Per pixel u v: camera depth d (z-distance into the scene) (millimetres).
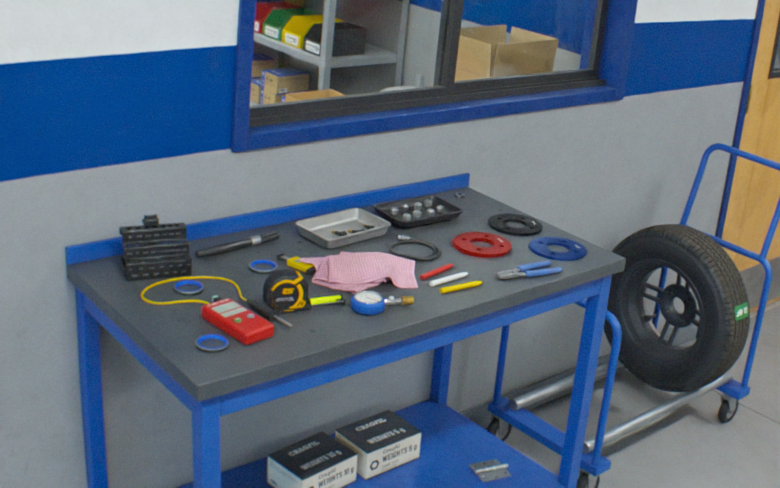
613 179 3529
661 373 3452
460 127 2922
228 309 2000
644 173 3653
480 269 2441
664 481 3238
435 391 3139
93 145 2117
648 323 3590
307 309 2116
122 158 2179
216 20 2253
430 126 2836
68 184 2098
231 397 1858
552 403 3628
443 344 2250
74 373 2231
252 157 2436
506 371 3413
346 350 2010
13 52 1924
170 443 2489
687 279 3334
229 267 2253
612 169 3507
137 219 2250
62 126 2051
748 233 4338
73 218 2129
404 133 2774
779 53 8321
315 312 2109
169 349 1870
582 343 2691
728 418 3665
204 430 1829
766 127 4184
